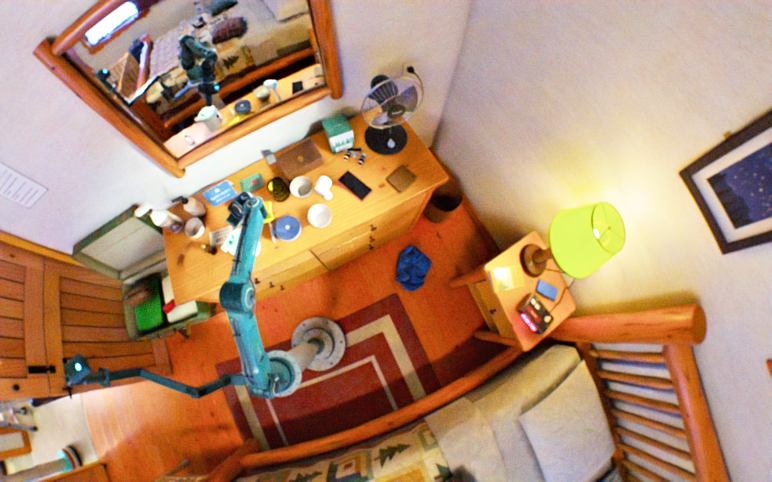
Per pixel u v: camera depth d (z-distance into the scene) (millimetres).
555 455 496
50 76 503
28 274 931
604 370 613
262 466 1099
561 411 582
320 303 1766
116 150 860
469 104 1260
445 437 789
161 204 1261
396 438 969
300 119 1170
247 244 636
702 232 227
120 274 1470
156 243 1414
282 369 769
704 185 208
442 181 1036
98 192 979
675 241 327
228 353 1738
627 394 449
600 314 678
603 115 521
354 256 1670
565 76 613
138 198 1142
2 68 378
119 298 1597
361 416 1385
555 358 831
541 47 652
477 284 1197
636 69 333
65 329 1040
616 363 593
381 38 917
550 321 829
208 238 1164
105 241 1240
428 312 1579
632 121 414
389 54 1005
